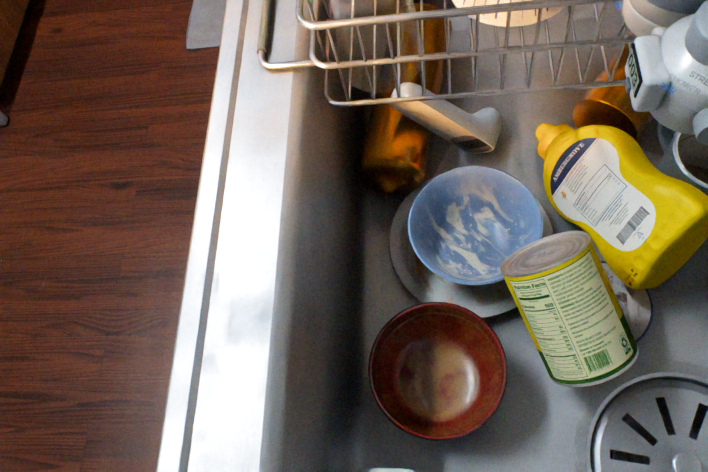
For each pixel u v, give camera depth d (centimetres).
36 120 167.3
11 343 139.4
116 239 147.0
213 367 40.4
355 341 57.6
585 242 46.5
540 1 41.3
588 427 52.3
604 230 53.7
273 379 39.5
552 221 60.8
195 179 150.9
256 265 43.1
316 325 47.3
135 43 174.0
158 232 146.0
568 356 46.5
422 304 52.4
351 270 59.6
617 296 56.1
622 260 52.1
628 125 57.9
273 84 49.8
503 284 57.7
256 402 39.0
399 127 60.0
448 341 55.7
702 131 29.4
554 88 49.5
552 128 59.6
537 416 53.4
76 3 185.1
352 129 65.5
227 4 54.2
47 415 130.8
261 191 45.6
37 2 188.0
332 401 50.0
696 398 52.6
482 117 62.4
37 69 175.6
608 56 68.1
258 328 41.1
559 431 52.6
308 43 51.8
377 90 64.1
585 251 45.3
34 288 144.7
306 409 43.4
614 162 53.2
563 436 52.4
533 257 49.1
